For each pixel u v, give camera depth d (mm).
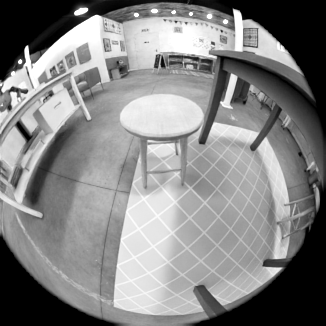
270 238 285
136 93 1688
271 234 302
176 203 615
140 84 2069
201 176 706
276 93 96
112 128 1097
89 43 1408
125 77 2926
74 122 1341
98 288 224
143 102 405
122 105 1423
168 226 536
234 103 1453
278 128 1083
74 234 481
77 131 1166
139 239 496
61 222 519
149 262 404
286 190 459
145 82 2156
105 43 1675
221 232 464
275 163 672
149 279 325
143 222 559
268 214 422
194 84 1995
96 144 972
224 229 471
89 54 1779
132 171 773
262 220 416
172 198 636
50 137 709
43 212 536
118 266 378
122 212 602
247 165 714
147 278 330
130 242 484
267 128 533
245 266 237
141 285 292
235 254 338
